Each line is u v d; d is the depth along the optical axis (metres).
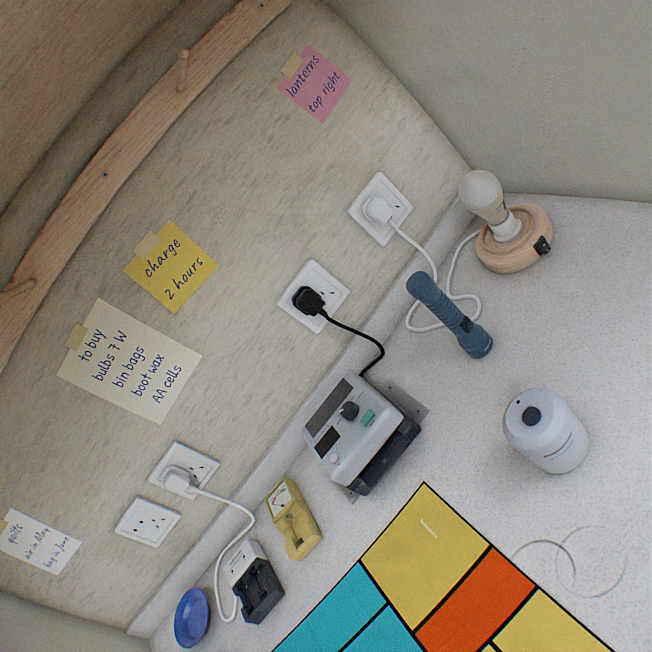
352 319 0.662
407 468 0.503
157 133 0.460
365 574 0.444
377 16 0.486
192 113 0.486
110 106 0.441
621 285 0.422
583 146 0.457
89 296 0.488
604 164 0.455
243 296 0.578
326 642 0.413
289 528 0.562
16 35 0.189
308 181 0.576
